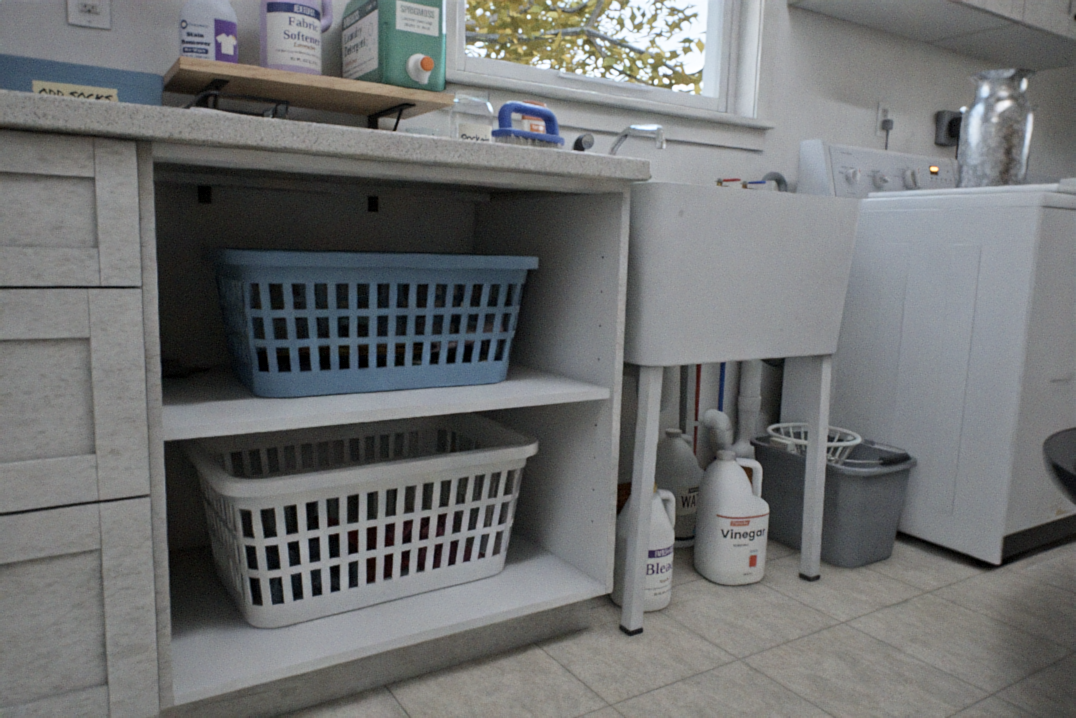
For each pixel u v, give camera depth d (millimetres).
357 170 1147
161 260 1535
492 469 1465
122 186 975
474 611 1387
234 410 1188
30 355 955
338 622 1333
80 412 991
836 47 2502
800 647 1531
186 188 1542
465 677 1391
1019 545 1974
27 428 963
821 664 1470
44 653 1006
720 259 1511
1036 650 1545
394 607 1393
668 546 1658
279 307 1667
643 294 1465
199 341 1592
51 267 947
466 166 1208
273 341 1252
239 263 1197
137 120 951
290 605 1303
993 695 1381
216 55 1406
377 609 1384
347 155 1102
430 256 1324
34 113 895
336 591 1348
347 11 1597
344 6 1677
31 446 968
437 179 1245
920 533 2056
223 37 1408
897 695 1373
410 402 1286
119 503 1022
